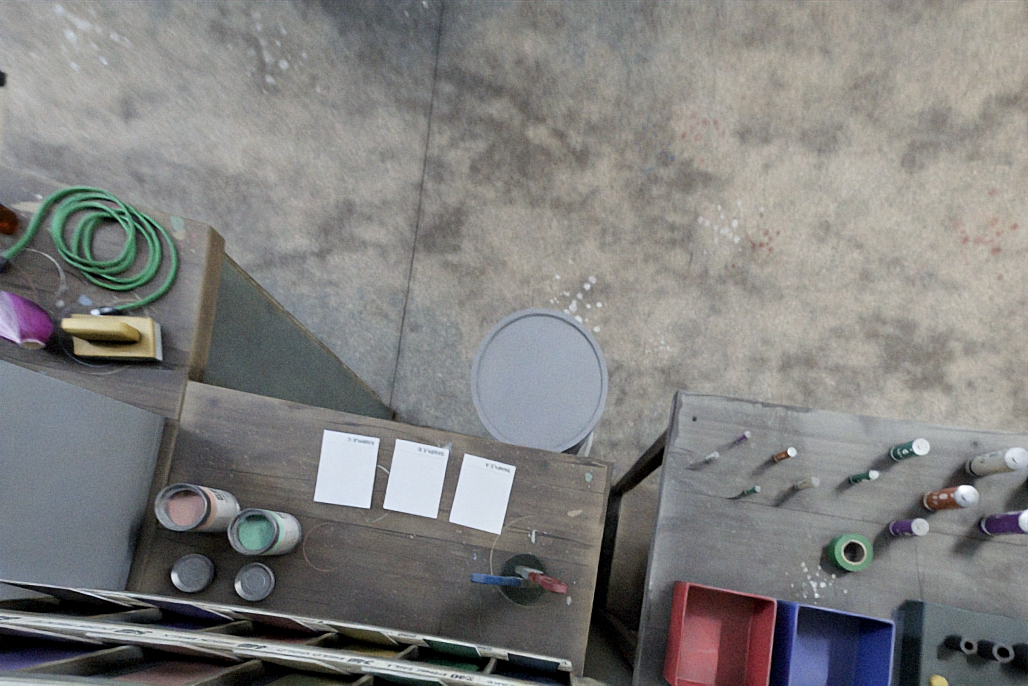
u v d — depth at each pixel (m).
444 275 1.780
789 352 1.767
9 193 0.849
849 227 1.795
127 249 0.837
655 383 1.758
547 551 0.818
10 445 0.642
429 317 1.770
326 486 0.821
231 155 1.800
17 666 0.460
